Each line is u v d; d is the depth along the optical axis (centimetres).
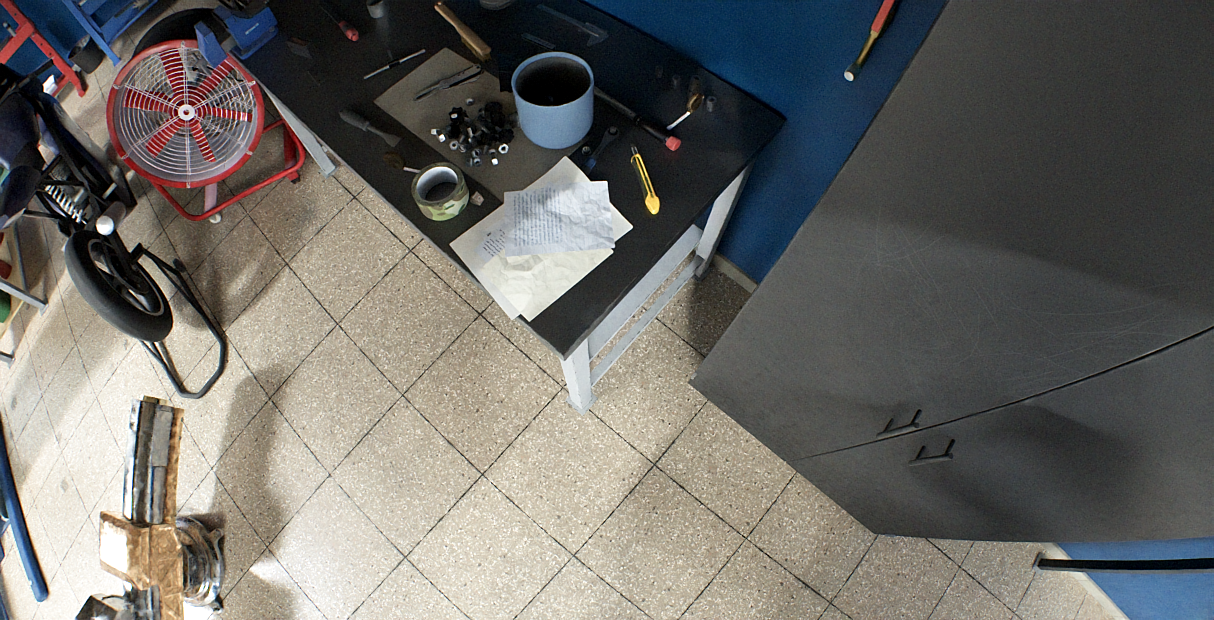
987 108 37.2
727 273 189.4
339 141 108.3
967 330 60.2
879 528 145.3
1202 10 15.4
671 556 157.5
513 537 158.4
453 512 160.4
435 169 99.8
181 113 146.6
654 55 118.1
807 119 109.6
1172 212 27.3
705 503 163.4
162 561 122.4
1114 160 29.8
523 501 162.5
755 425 154.6
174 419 137.7
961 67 36.3
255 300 183.4
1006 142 38.1
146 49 116.8
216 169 173.1
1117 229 33.5
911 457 97.2
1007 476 74.6
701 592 153.4
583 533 159.5
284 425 167.4
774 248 158.9
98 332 175.9
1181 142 23.2
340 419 169.2
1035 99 32.7
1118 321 39.1
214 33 106.1
